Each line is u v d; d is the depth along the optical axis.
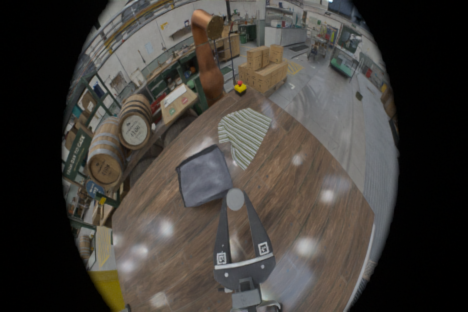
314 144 0.451
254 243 0.170
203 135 0.599
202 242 0.354
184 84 1.080
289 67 2.616
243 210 0.390
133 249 0.338
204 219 0.395
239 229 0.360
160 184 0.502
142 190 0.504
